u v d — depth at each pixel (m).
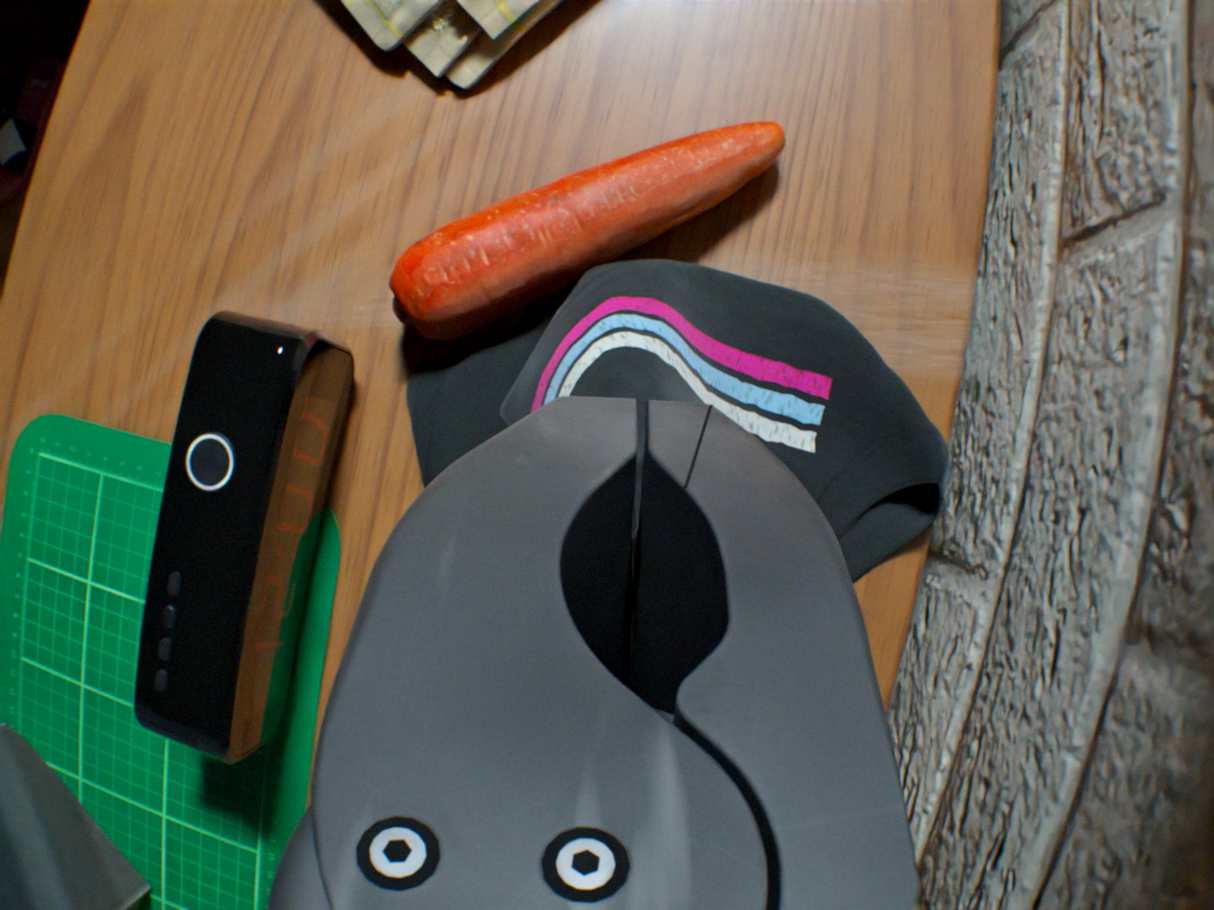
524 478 0.126
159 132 0.330
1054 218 0.282
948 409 0.319
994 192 0.347
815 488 0.312
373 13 0.312
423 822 0.077
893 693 0.356
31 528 0.330
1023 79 0.321
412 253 0.290
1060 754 0.204
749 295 0.300
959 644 0.298
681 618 0.137
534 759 0.084
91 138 0.332
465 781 0.082
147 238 0.330
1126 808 0.165
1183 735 0.152
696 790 0.082
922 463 0.305
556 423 0.146
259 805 0.326
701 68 0.323
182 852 0.327
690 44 0.323
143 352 0.330
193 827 0.327
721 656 0.097
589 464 0.132
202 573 0.264
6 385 0.333
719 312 0.295
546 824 0.078
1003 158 0.340
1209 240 0.176
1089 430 0.232
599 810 0.080
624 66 0.324
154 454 0.327
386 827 0.076
